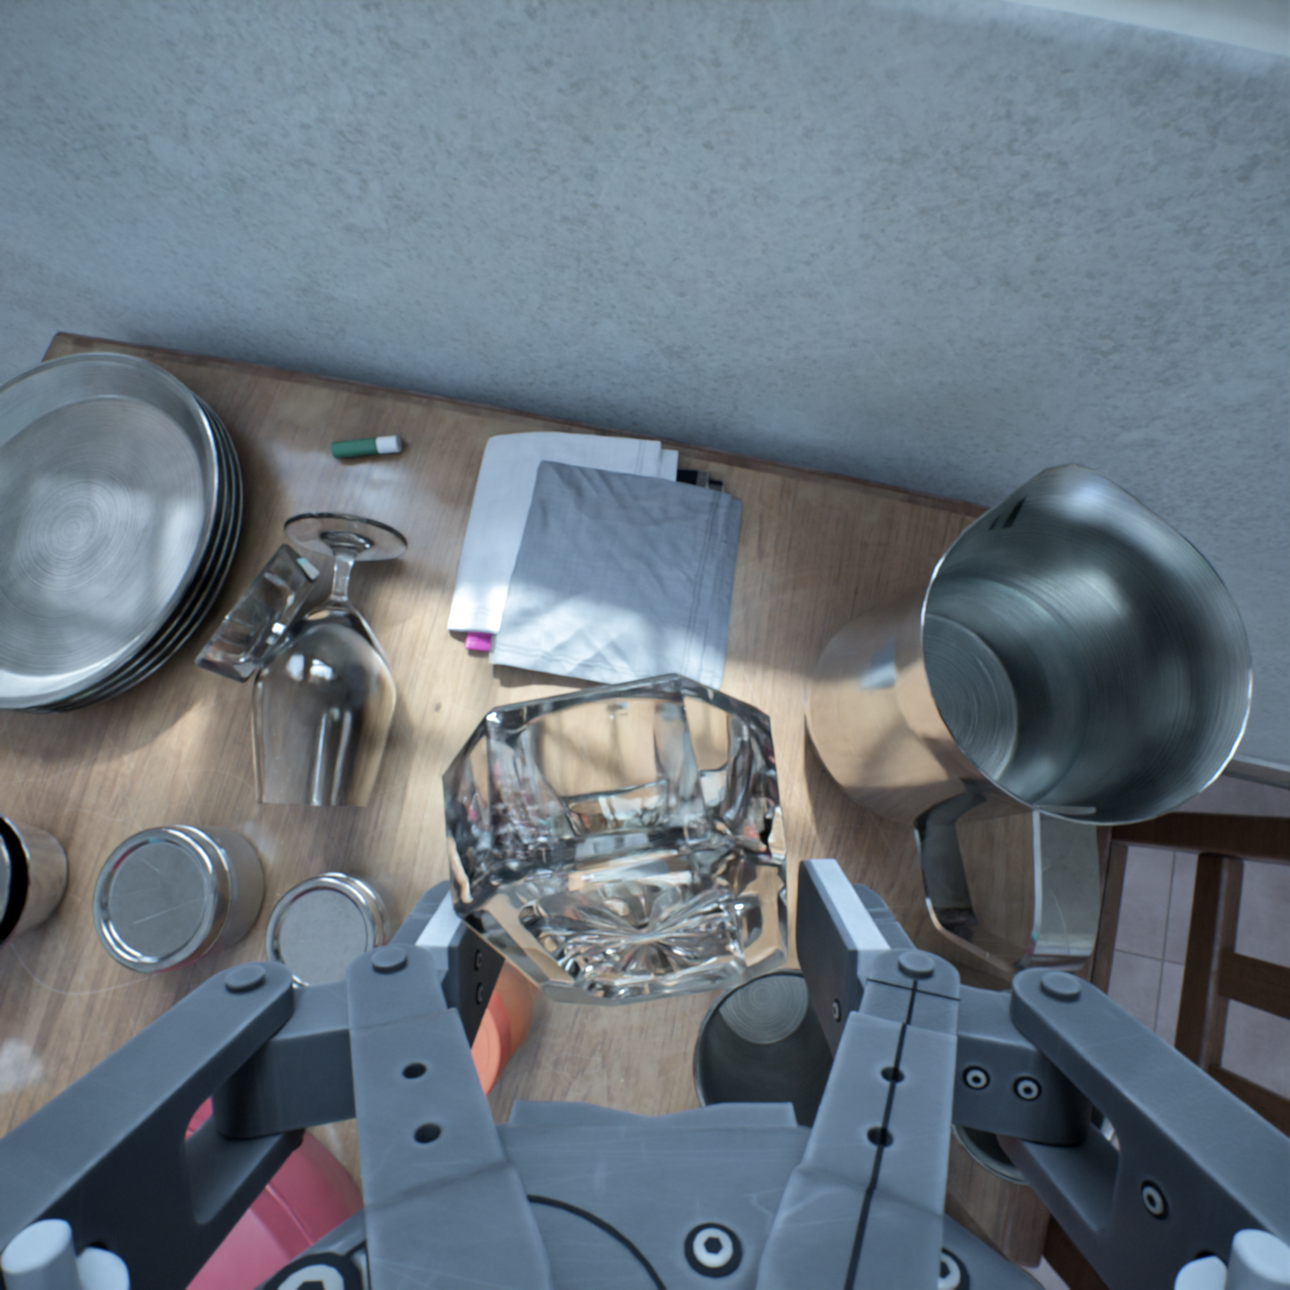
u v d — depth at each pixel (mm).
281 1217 270
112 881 341
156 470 417
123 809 392
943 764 224
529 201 306
